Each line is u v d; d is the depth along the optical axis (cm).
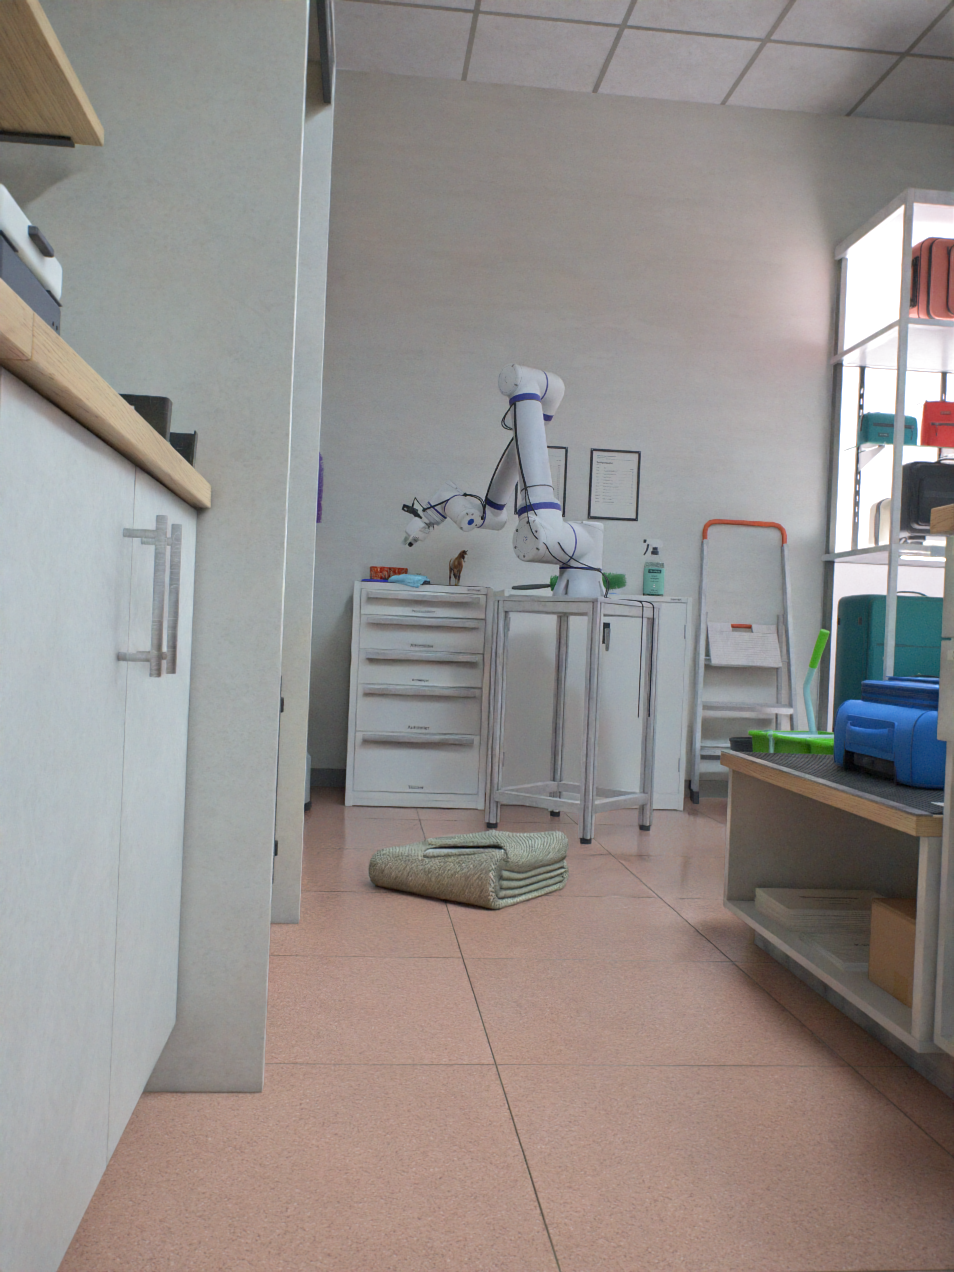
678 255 514.8
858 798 192.3
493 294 506.4
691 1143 155.8
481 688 454.9
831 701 521.8
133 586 121.5
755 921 244.5
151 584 131.8
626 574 513.6
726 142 516.6
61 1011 98.5
